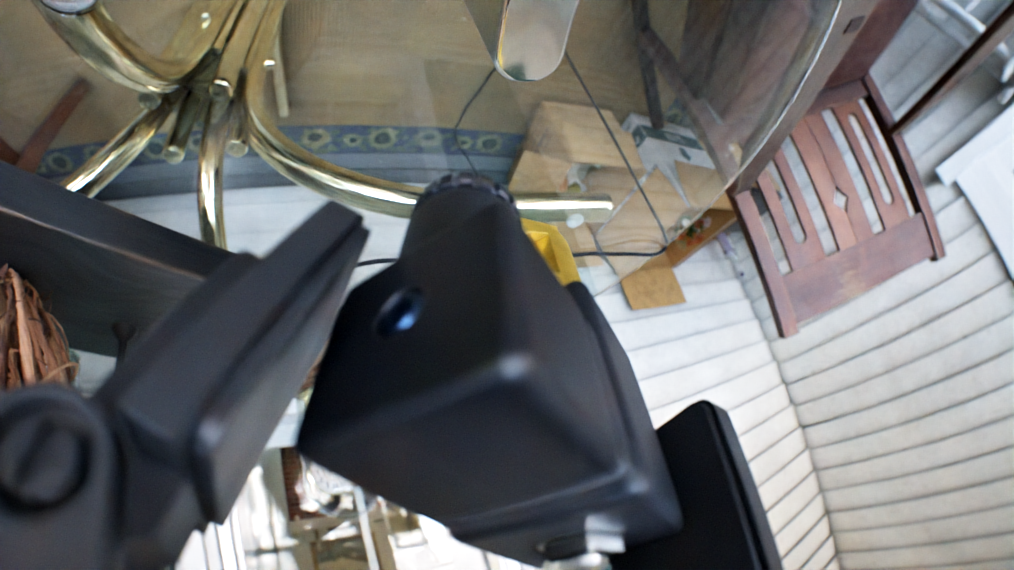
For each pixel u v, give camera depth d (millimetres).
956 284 778
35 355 119
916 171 653
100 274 198
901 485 907
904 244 676
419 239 52
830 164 734
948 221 791
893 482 938
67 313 218
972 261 724
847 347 1184
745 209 772
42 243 152
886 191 994
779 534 1073
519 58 103
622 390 52
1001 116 534
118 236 190
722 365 1377
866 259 709
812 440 1309
